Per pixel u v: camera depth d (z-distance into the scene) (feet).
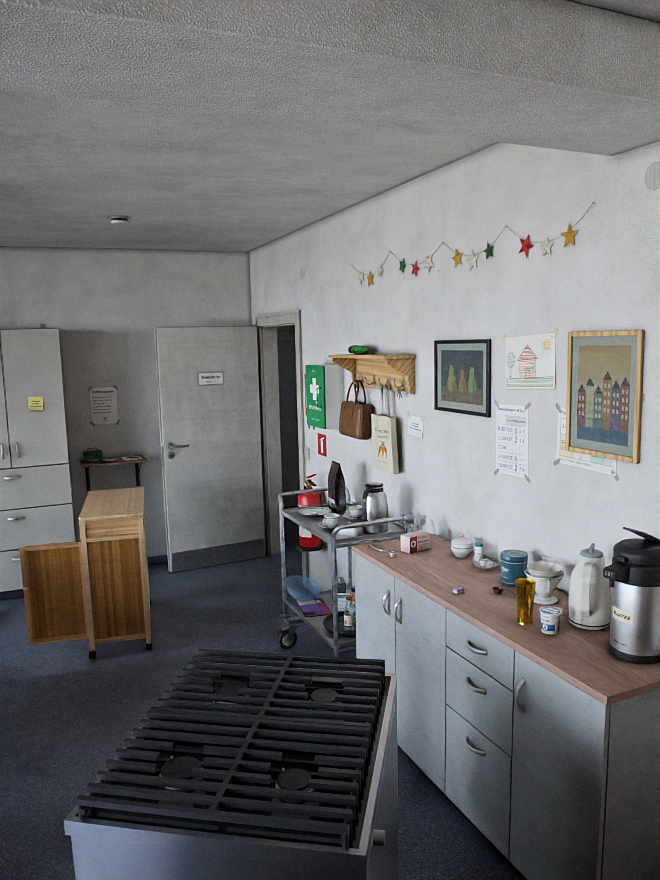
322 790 5.041
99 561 13.418
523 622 7.657
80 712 11.545
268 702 6.016
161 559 19.565
